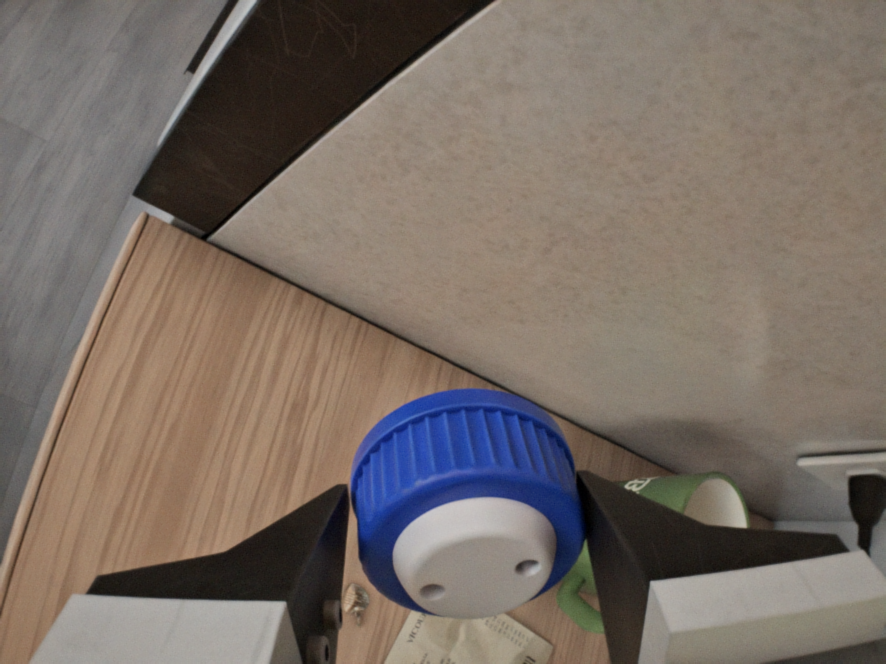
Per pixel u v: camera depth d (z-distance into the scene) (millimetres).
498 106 175
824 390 289
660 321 269
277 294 317
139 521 261
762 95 145
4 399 980
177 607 94
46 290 1046
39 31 1072
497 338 329
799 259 202
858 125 142
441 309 313
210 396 289
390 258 276
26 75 1052
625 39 142
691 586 92
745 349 272
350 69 174
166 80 1225
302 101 192
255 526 293
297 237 278
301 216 260
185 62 1254
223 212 272
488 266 263
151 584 103
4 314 997
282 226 271
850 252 190
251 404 301
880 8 111
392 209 239
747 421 353
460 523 129
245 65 181
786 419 336
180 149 232
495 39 152
